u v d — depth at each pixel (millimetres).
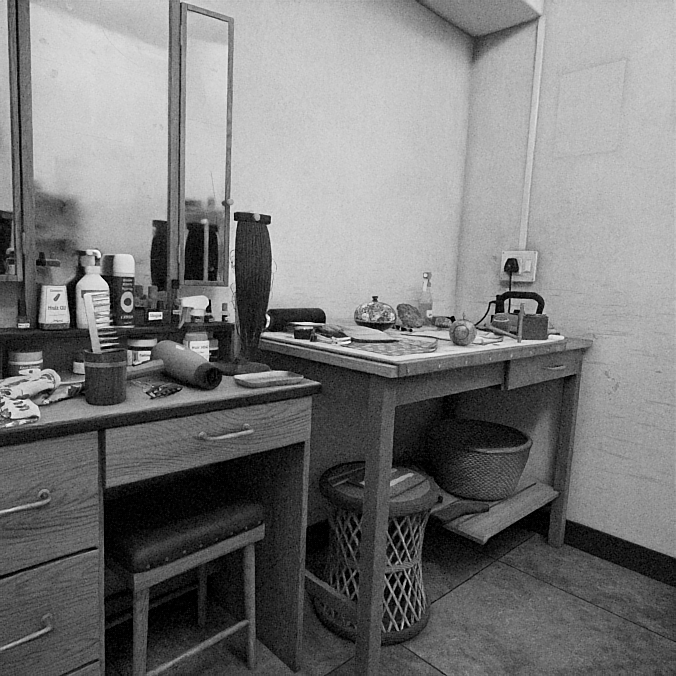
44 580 844
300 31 1585
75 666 896
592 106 1875
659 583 1778
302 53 1600
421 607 1494
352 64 1746
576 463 1980
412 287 2111
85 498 873
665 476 1768
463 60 2165
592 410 1928
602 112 1852
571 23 1912
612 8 1811
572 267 1954
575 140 1923
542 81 1999
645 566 1816
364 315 1638
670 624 1562
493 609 1595
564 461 1941
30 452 807
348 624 1434
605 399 1894
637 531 1839
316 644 1408
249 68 1480
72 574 873
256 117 1515
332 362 1248
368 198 1875
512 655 1401
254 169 1531
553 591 1703
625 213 1815
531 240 2062
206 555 1151
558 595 1682
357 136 1801
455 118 2175
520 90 2064
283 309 1605
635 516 1841
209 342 1371
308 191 1681
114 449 898
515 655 1401
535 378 1649
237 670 1303
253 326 1255
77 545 873
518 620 1548
